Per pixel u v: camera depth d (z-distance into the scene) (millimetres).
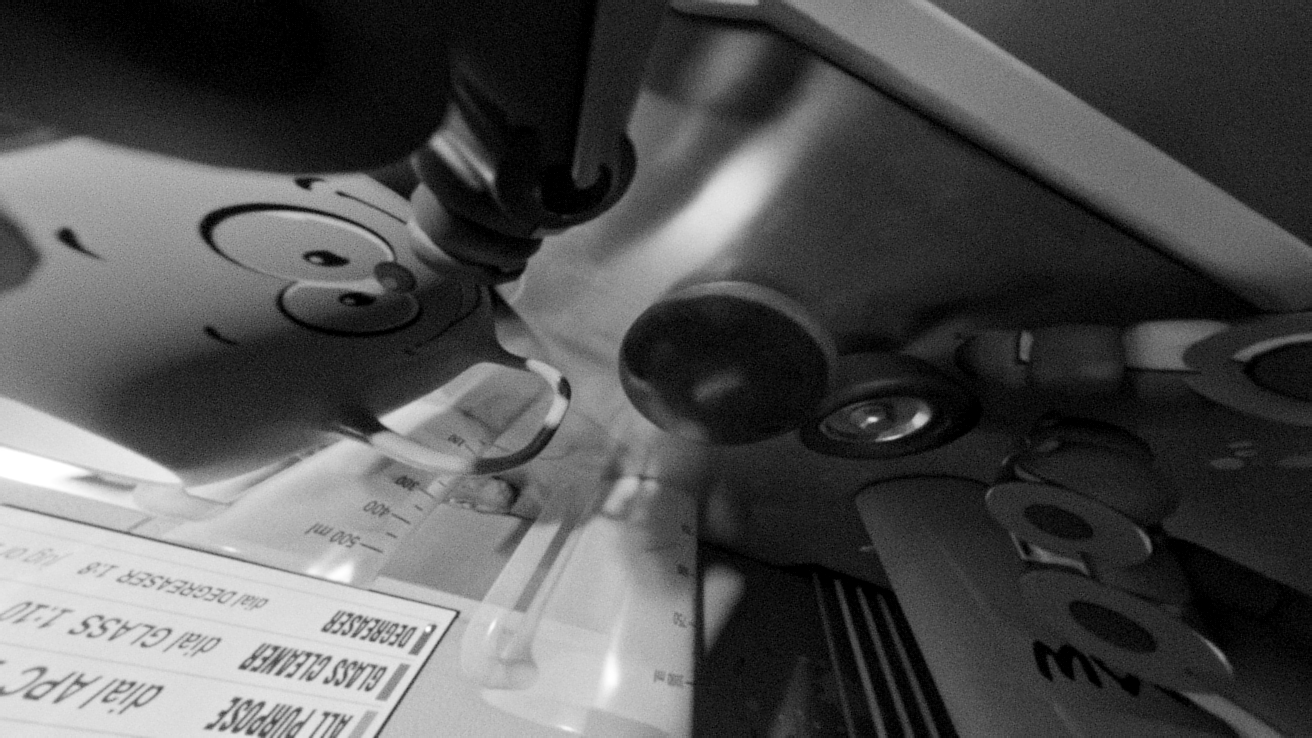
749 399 63
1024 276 97
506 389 192
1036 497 64
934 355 122
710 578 307
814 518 247
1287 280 81
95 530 251
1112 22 62
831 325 121
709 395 64
